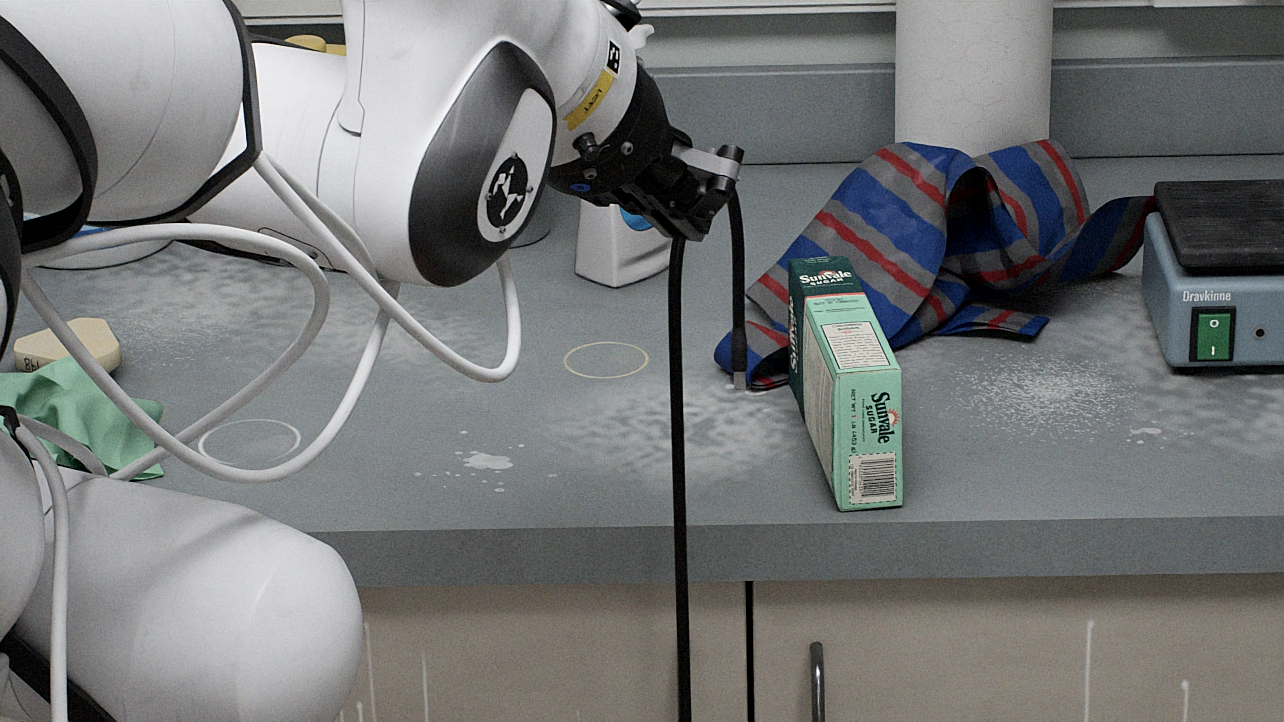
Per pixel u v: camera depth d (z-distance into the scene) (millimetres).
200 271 2111
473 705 1822
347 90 1297
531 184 1329
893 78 2231
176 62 1082
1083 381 1910
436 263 1304
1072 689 1810
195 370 1963
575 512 1770
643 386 1922
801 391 1859
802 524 1750
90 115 1050
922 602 1786
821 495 1781
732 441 1848
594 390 1919
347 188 1296
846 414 1730
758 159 2261
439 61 1287
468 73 1298
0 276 972
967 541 1753
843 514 1758
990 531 1750
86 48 1039
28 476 1158
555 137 1338
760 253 2112
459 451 1846
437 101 1289
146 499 1251
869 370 1722
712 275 2079
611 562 1763
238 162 1143
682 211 1549
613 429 1868
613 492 1791
